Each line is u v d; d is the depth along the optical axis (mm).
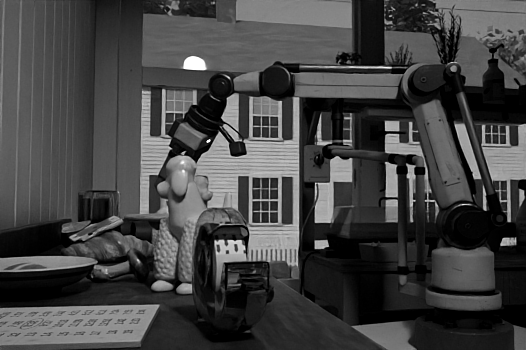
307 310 397
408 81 906
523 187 1769
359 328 1052
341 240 1638
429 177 914
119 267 529
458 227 866
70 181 1295
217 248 327
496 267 1500
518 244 1767
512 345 854
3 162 728
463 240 873
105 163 1758
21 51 813
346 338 315
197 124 973
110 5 1785
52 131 1065
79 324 332
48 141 1028
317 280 1646
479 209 872
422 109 904
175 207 476
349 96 956
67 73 1232
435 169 902
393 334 1005
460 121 1843
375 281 1427
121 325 329
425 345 871
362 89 954
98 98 1763
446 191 889
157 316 374
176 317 371
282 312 389
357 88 955
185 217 478
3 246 628
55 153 1102
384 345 927
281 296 456
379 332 1020
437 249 909
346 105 1762
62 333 309
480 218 862
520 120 1887
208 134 984
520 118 1888
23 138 834
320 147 1787
